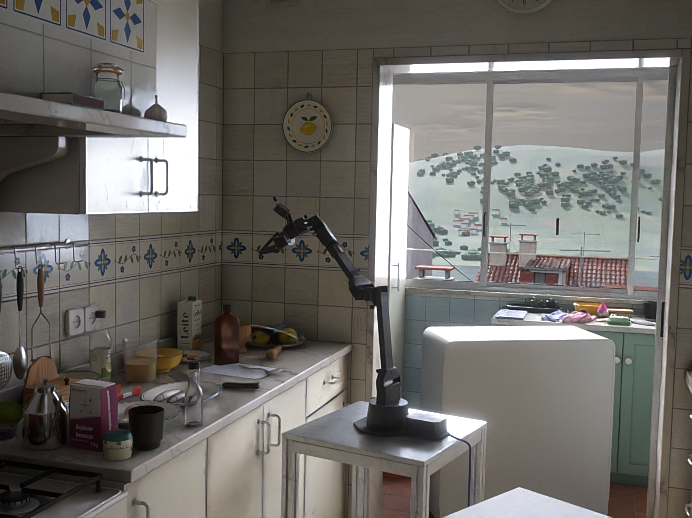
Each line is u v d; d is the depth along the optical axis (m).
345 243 3.366
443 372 3.636
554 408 3.743
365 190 3.326
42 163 2.064
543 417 3.737
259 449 2.534
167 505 1.996
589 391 3.767
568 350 3.732
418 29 3.225
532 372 3.710
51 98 1.524
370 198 3.315
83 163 2.030
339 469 3.351
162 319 3.078
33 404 1.932
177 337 3.100
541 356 3.711
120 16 1.776
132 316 2.880
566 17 3.056
